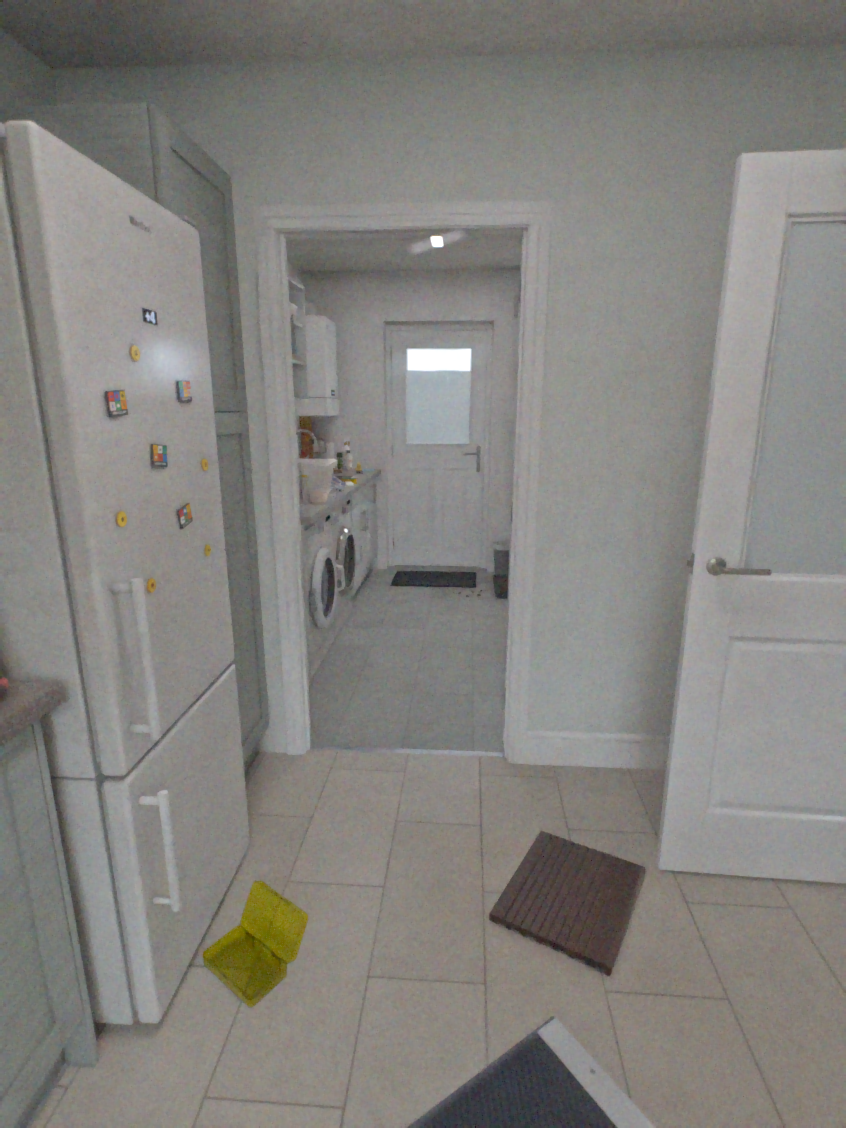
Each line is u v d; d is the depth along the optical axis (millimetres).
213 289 1878
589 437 2141
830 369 1505
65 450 1055
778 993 1503
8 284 991
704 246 1967
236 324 2046
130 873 1275
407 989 1510
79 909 1308
